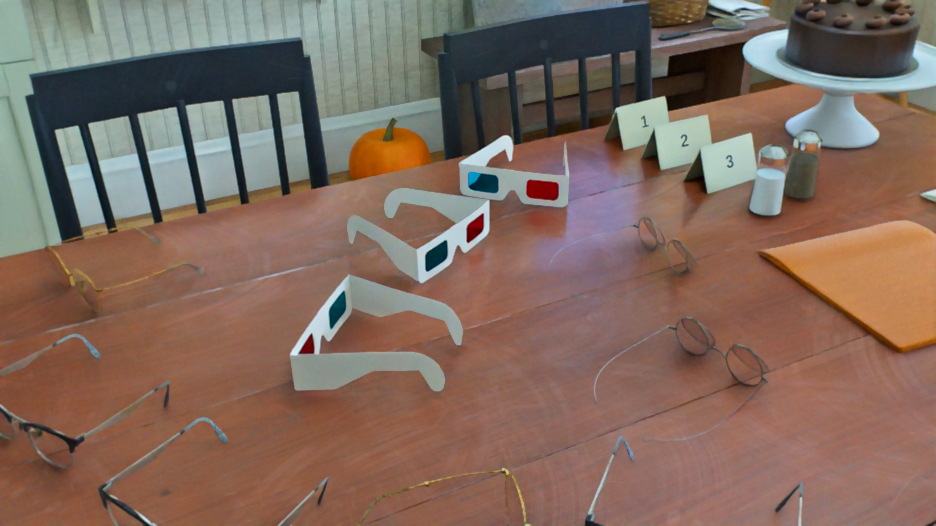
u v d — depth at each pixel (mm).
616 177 1204
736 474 714
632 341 874
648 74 1521
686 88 3268
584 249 1035
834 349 857
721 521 671
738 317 908
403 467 727
